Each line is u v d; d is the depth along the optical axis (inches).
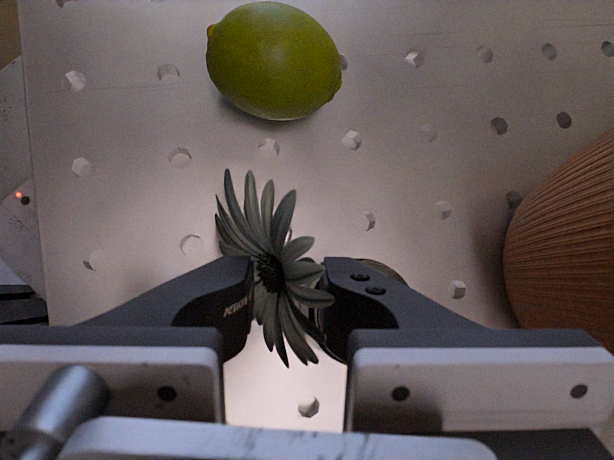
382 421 2.80
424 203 11.14
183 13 10.47
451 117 11.53
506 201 12.12
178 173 10.08
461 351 2.80
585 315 7.77
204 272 4.93
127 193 9.83
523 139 11.87
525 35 12.23
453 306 11.02
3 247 17.58
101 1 10.14
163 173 10.02
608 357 2.78
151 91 10.15
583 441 2.80
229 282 4.67
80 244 9.54
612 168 7.40
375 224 10.85
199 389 2.65
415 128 11.30
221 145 10.33
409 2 11.64
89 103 9.87
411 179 11.14
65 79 9.92
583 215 7.76
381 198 10.94
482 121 11.69
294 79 8.57
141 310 3.97
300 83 8.66
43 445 2.13
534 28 12.31
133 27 10.22
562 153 12.07
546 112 12.10
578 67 12.46
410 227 11.01
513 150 11.78
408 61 11.98
